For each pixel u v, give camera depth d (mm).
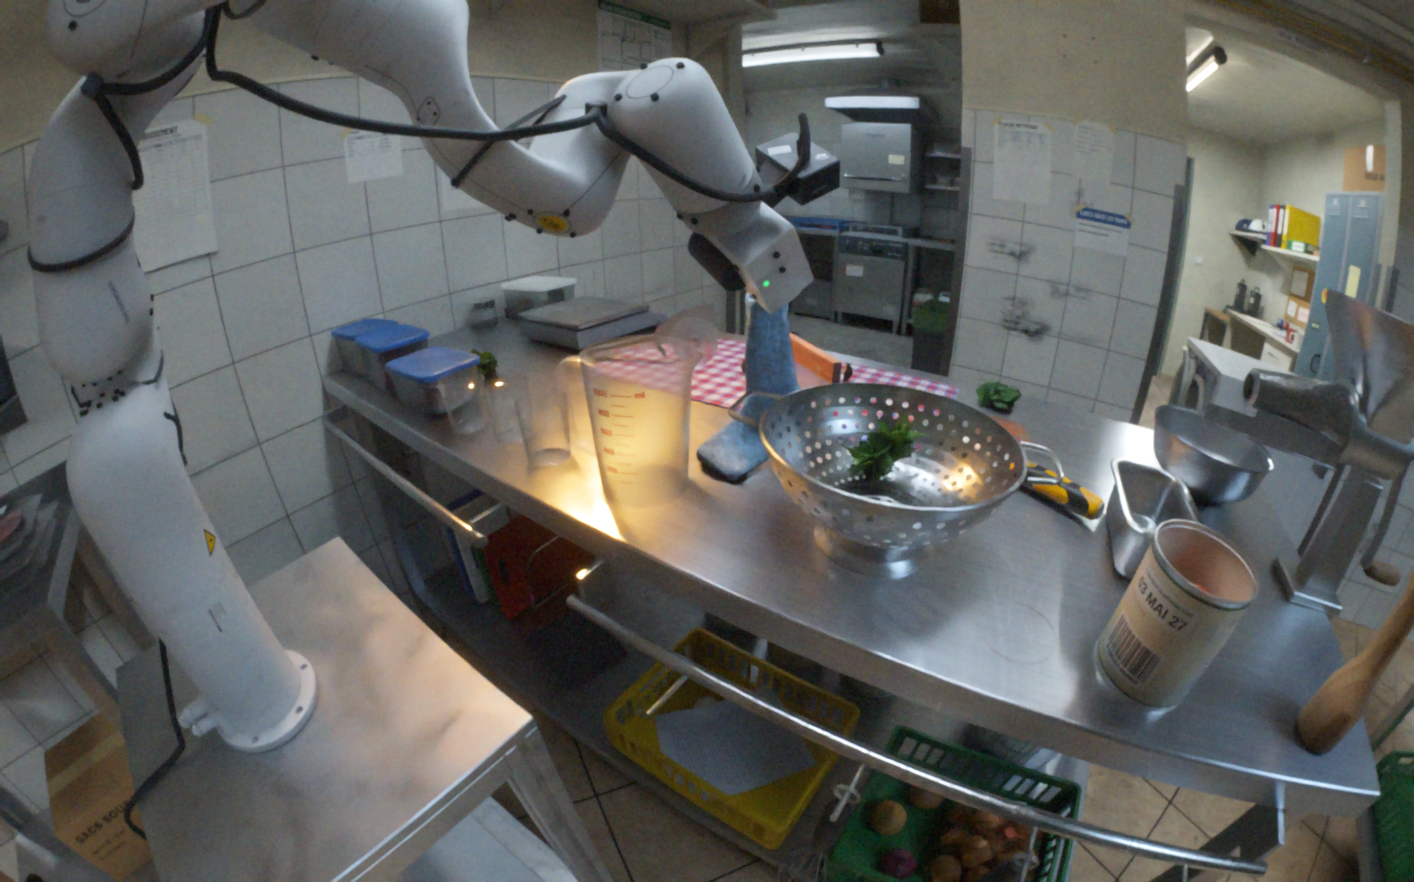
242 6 165
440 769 323
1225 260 2708
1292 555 344
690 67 284
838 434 545
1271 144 1880
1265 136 1822
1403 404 150
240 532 921
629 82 302
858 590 423
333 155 896
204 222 701
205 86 590
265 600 468
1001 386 760
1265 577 331
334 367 1059
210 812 229
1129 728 248
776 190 383
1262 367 1169
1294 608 278
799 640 400
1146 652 255
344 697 371
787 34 2819
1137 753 236
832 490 356
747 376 595
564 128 268
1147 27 895
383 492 1173
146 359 275
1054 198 1393
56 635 319
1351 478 236
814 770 846
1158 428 520
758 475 602
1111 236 1310
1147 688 253
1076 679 301
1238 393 1036
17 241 351
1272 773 157
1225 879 445
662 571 473
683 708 999
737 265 415
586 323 1023
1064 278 1481
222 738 290
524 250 1433
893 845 680
